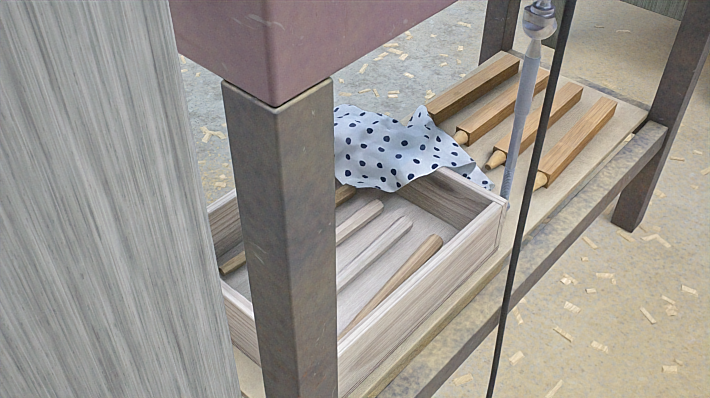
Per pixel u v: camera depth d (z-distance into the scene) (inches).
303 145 13.73
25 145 5.01
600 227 46.90
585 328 40.73
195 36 13.13
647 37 65.59
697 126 55.36
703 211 48.14
